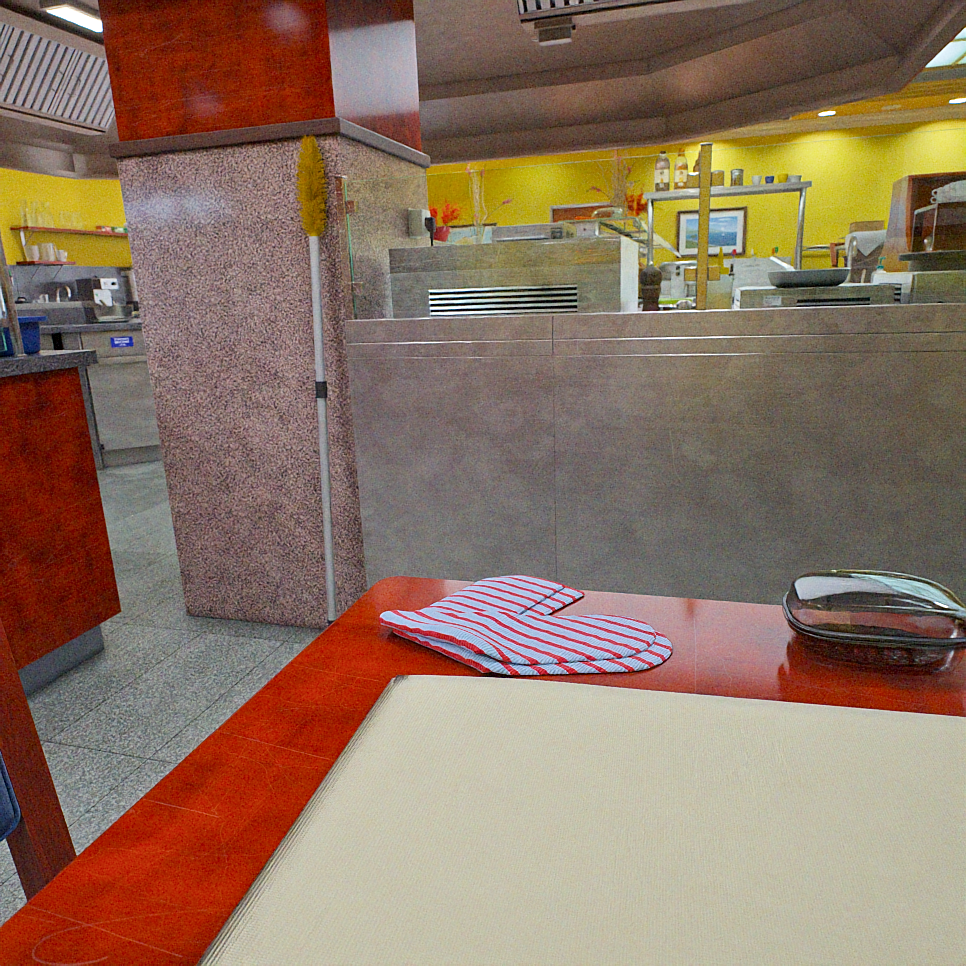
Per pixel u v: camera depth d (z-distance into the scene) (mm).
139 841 401
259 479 2271
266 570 2352
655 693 509
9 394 1899
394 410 1974
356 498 2191
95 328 4485
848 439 1675
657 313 1722
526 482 1921
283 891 358
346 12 1968
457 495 1986
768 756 437
